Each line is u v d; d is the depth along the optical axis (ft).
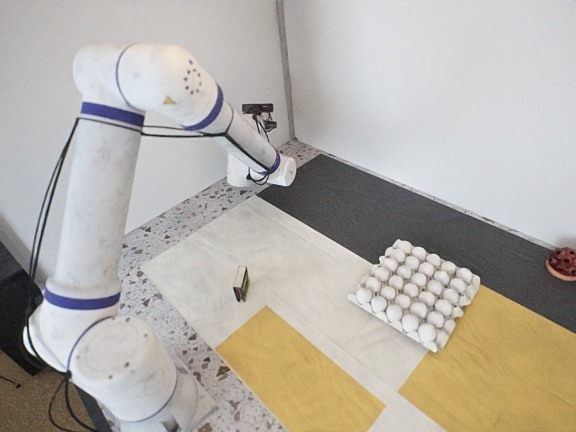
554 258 3.478
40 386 5.806
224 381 3.021
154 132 4.370
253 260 4.075
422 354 3.025
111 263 2.583
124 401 2.241
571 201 3.435
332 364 3.042
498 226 4.099
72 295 2.412
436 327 3.071
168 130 4.492
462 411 2.644
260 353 3.187
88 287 2.477
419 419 2.636
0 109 3.195
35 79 3.295
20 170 3.511
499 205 4.027
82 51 2.436
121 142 2.444
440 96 3.893
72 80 3.518
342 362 3.046
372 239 4.143
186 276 3.987
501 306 3.295
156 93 2.194
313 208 4.685
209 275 3.965
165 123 4.425
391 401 2.759
